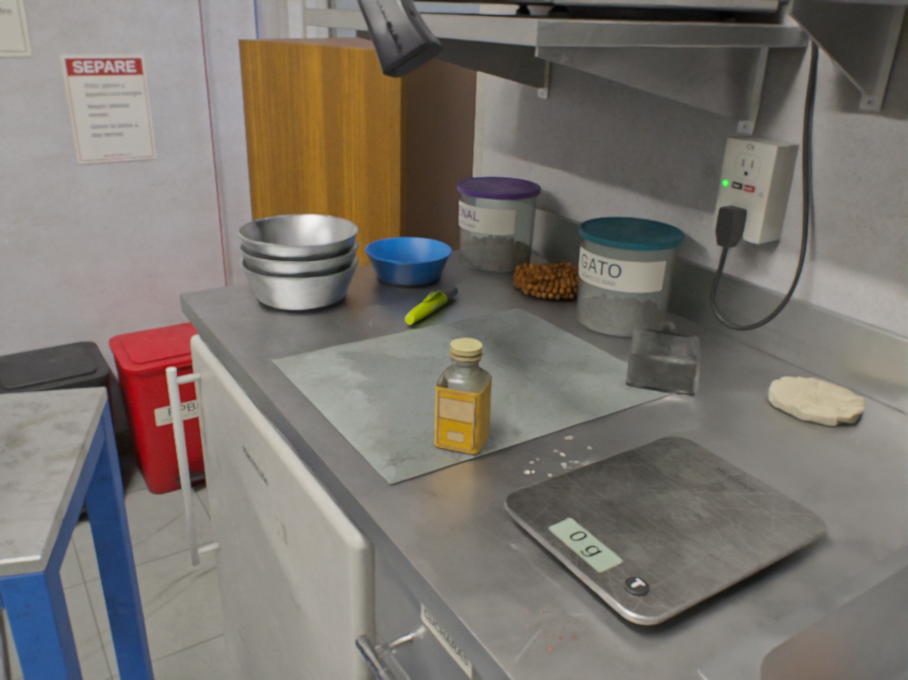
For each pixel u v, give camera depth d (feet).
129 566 3.270
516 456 2.406
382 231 5.078
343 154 5.066
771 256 3.142
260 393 2.794
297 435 2.520
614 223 3.426
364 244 5.209
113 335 7.260
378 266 3.783
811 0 2.294
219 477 3.665
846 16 2.427
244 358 3.003
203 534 6.613
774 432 2.594
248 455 3.108
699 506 2.090
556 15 2.444
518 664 1.643
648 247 3.122
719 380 2.951
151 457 6.913
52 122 6.367
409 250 4.087
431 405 2.686
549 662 1.650
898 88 2.602
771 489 2.176
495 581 1.878
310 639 2.858
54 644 2.239
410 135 4.826
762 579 1.915
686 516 2.047
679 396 2.818
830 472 2.376
